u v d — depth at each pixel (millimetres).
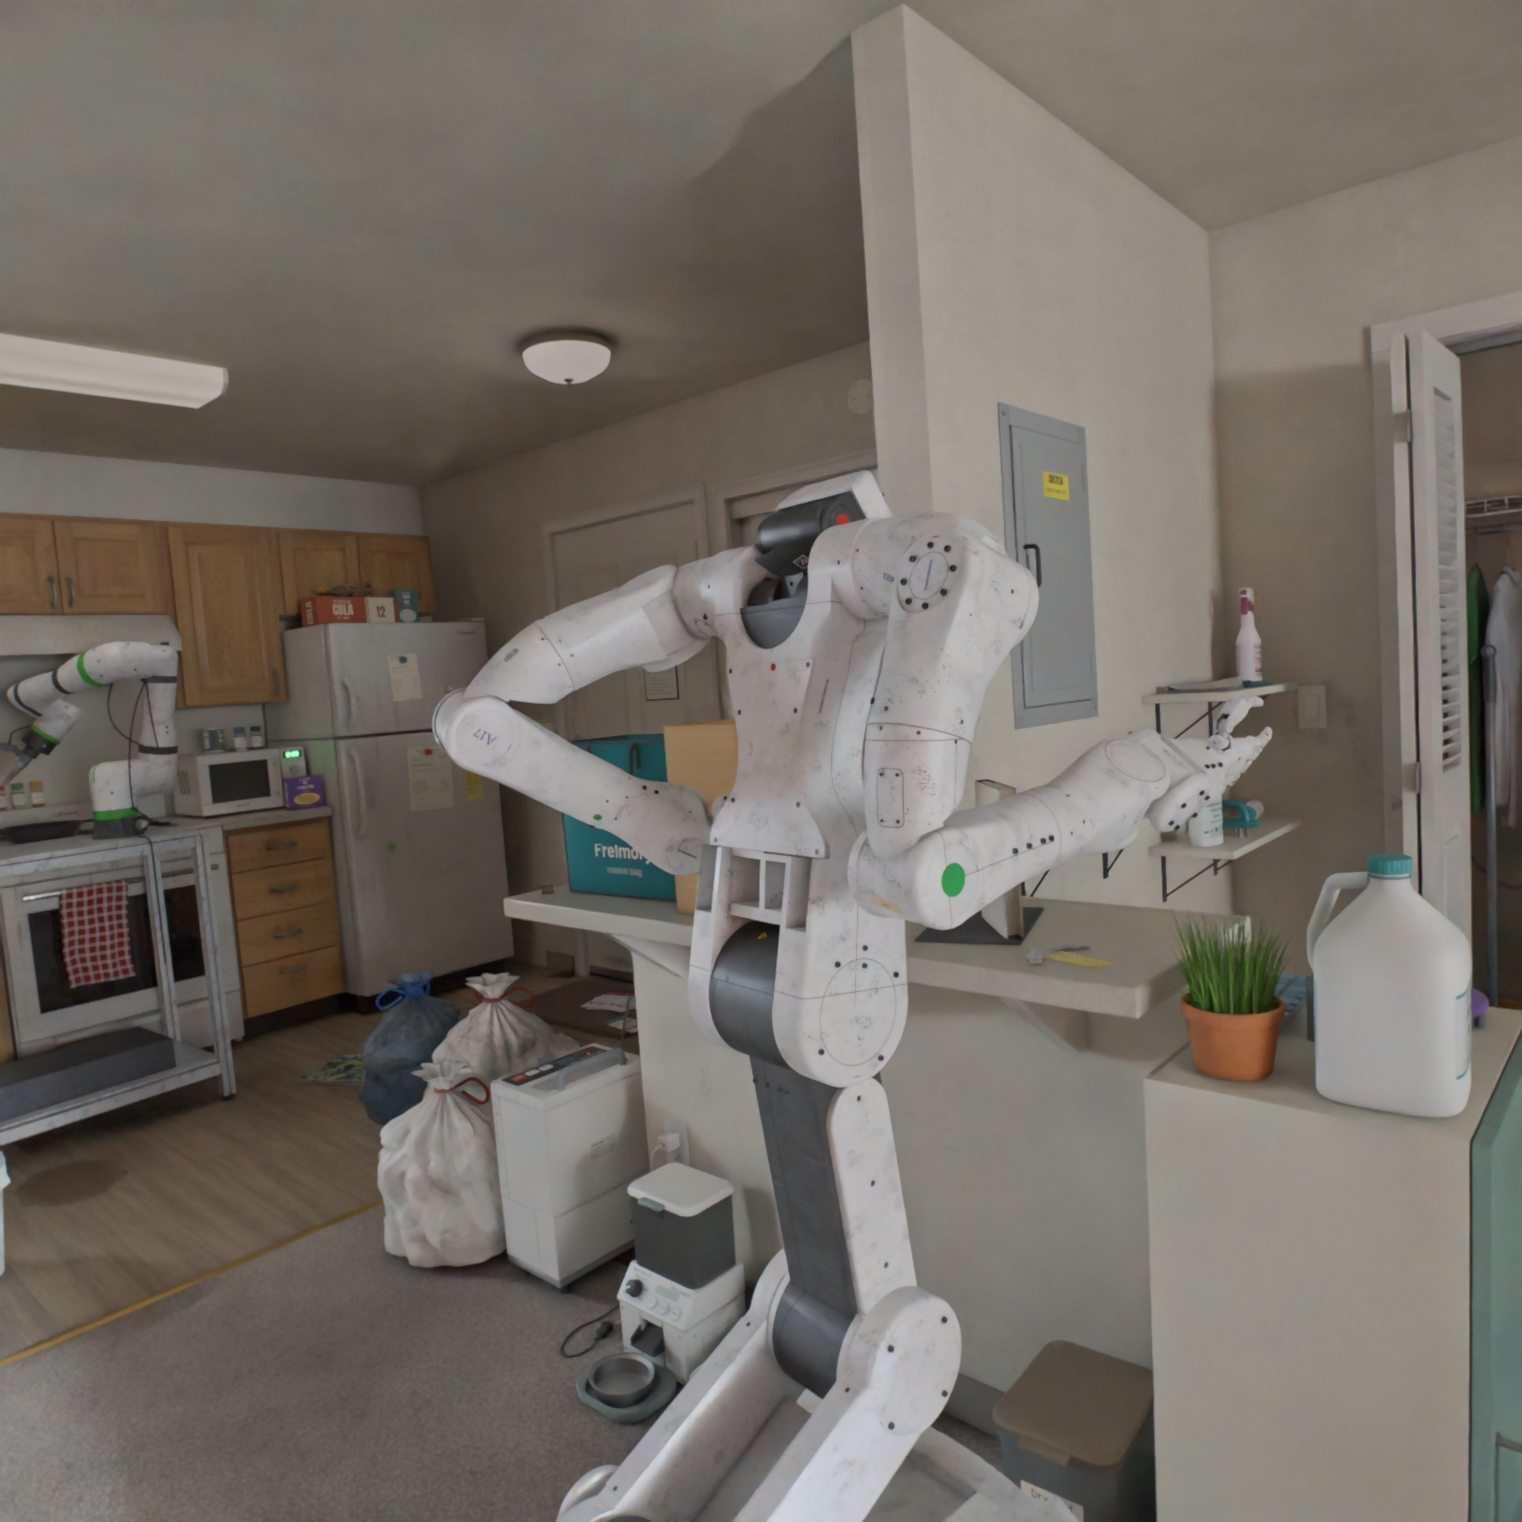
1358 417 2668
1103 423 2362
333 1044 4226
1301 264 2715
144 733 3686
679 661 1299
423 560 5169
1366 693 2723
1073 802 1039
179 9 1659
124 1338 2275
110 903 3810
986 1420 1824
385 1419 1966
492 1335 2212
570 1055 2545
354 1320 2296
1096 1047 1630
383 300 2947
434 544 5489
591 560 4685
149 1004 3964
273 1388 2076
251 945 4291
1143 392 2528
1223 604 2936
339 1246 2622
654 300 3101
